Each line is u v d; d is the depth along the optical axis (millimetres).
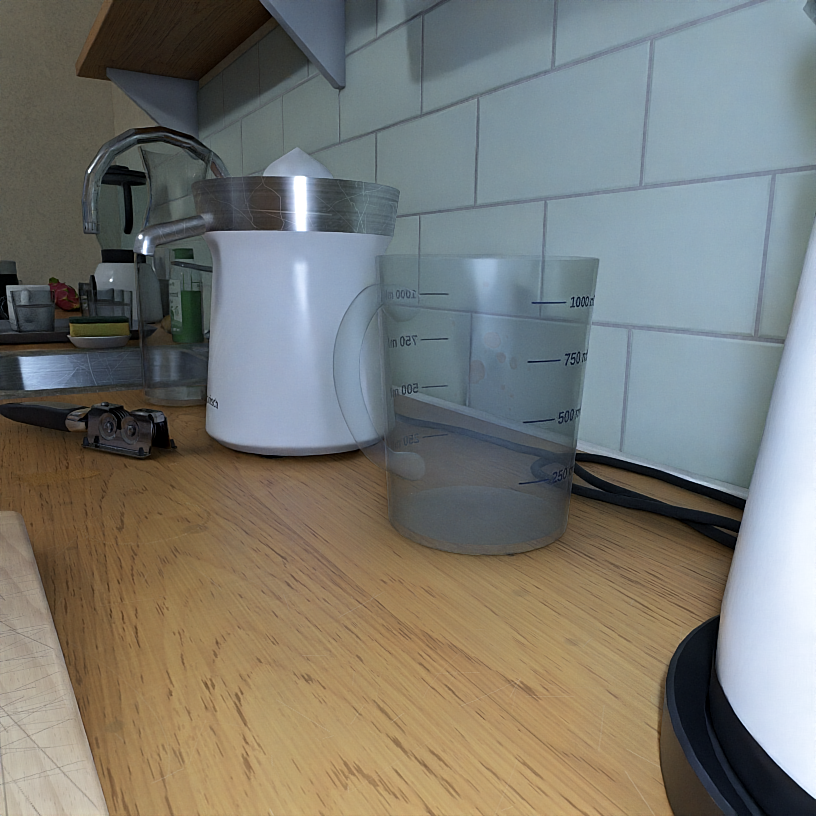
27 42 2132
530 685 235
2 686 194
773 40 404
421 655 252
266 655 251
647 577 320
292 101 1008
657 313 491
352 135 859
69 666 243
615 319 525
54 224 2256
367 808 180
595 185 530
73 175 2260
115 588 302
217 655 251
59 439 561
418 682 236
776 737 153
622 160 505
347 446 513
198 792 185
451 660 249
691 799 166
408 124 747
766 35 407
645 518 397
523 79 587
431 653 254
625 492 423
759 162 417
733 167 432
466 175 667
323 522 384
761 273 423
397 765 196
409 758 199
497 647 259
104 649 254
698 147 452
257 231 472
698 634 226
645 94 483
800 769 146
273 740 206
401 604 291
